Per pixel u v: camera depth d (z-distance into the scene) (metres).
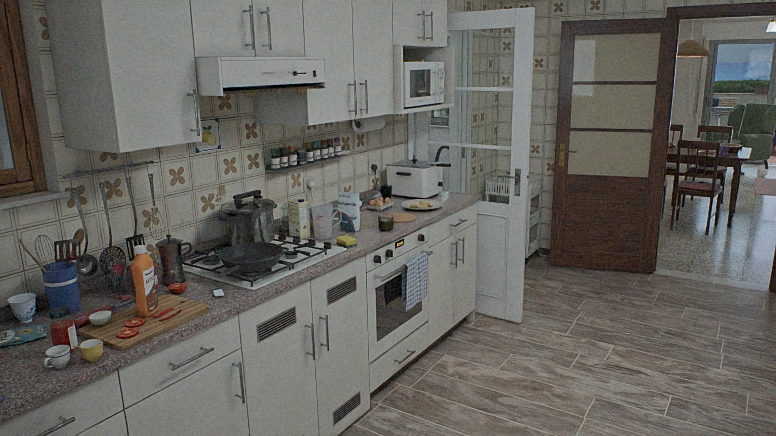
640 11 4.458
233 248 2.421
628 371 3.298
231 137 2.723
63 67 1.968
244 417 2.199
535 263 5.124
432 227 3.282
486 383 3.209
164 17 1.960
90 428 1.667
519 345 3.636
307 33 2.561
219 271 2.312
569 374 3.282
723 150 5.979
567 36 4.559
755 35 9.393
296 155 3.024
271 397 2.315
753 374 3.228
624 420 2.844
